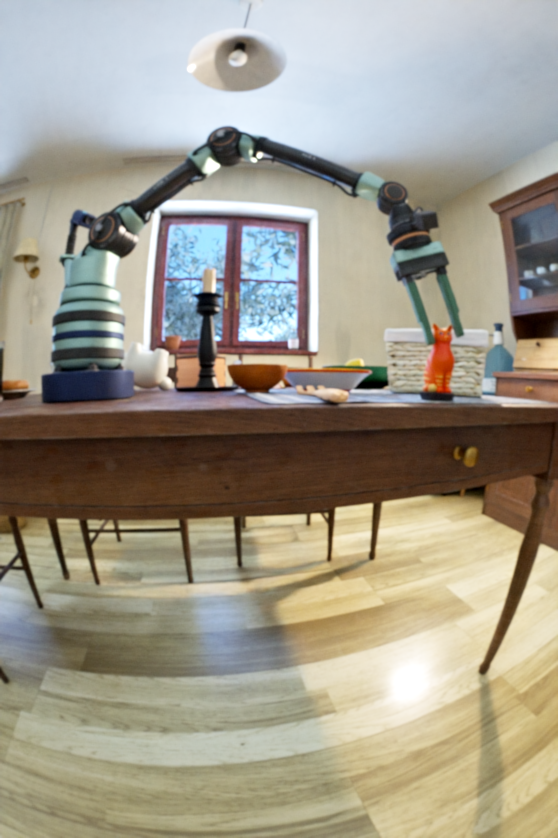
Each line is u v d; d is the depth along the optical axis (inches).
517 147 50.82
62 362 17.32
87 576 42.69
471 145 56.77
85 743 15.03
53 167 57.49
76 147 52.74
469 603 38.26
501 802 8.66
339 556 55.07
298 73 40.66
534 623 30.59
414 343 26.52
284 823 10.92
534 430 19.81
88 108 39.85
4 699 15.38
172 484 14.16
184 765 15.87
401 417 14.99
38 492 12.48
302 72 40.33
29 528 54.13
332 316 91.63
